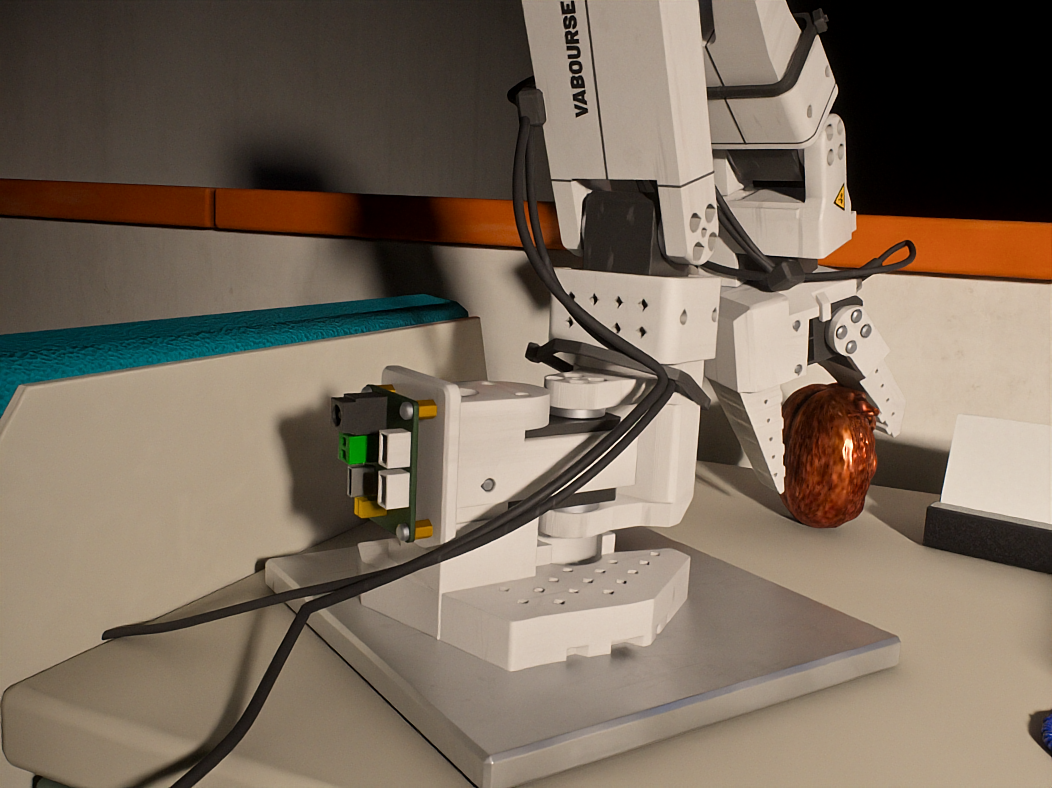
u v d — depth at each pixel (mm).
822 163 399
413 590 313
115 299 826
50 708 280
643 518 352
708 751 271
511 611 293
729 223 425
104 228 820
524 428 307
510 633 286
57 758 279
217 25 1220
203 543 359
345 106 1481
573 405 327
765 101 375
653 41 303
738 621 333
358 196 697
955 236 548
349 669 309
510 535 315
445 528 291
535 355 359
